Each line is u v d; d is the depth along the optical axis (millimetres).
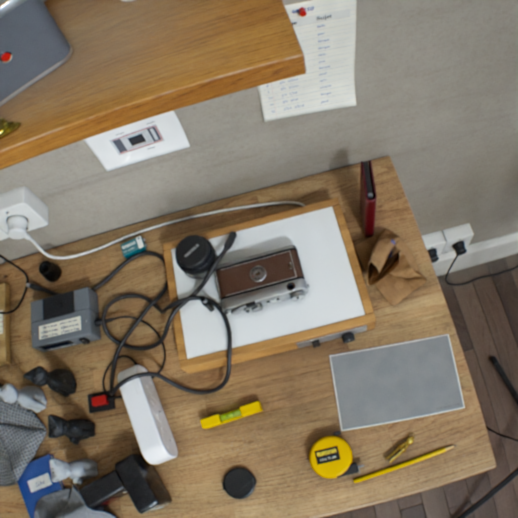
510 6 627
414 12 624
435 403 738
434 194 1121
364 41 662
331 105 758
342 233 826
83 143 734
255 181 931
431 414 732
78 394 845
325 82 724
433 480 692
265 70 391
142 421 739
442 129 892
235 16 415
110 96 401
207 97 406
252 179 923
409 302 813
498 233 1432
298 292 766
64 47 421
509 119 897
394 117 834
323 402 772
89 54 431
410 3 608
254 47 395
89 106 401
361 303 774
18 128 408
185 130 762
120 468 715
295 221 852
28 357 891
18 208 781
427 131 889
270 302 786
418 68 730
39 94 421
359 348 797
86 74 419
